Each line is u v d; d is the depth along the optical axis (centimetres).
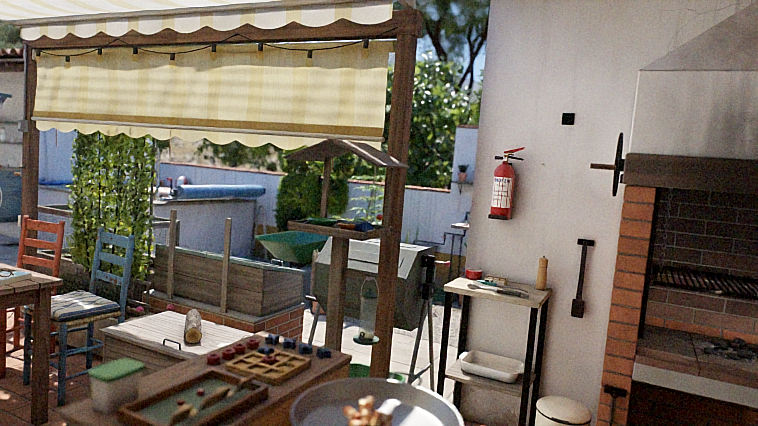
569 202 277.5
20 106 892.3
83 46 362.0
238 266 339.4
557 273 281.7
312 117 283.6
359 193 657.9
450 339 448.1
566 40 274.7
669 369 201.3
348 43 270.9
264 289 333.8
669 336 235.6
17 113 889.3
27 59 388.9
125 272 311.9
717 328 240.9
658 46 256.2
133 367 142.1
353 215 663.0
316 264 309.1
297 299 368.1
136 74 341.2
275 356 174.8
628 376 209.9
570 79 274.6
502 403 298.0
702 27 247.8
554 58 277.7
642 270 205.6
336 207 657.5
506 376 268.1
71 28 353.5
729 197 236.6
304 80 285.8
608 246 270.0
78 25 350.7
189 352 258.1
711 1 245.8
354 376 341.0
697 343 228.1
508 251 292.8
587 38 270.2
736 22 201.3
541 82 281.1
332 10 264.4
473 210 300.7
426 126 920.4
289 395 158.0
